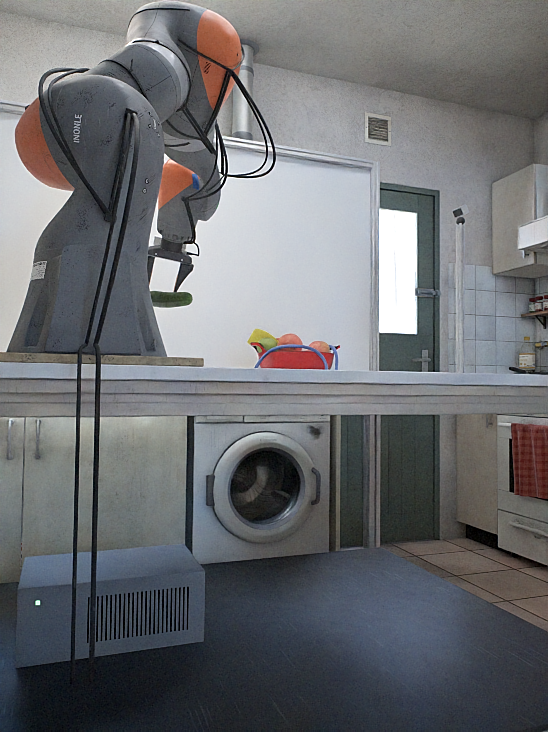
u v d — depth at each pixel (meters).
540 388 1.049
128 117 0.836
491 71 3.143
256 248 2.237
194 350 2.141
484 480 3.175
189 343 2.136
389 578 1.929
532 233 3.060
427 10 2.644
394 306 3.341
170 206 1.504
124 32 2.831
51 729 1.060
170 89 1.037
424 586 1.854
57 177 0.919
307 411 0.891
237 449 2.350
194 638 1.427
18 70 2.697
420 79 3.231
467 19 2.705
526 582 2.629
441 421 3.395
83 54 2.795
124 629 1.370
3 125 1.943
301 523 2.434
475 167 3.534
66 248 0.792
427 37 2.846
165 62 1.025
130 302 0.820
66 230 0.852
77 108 0.853
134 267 0.893
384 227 3.336
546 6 2.608
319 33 2.823
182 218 1.522
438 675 1.276
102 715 1.107
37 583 1.334
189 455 2.420
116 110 0.855
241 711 1.126
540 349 3.584
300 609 1.649
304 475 2.447
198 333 2.148
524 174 3.304
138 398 0.815
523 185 3.309
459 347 1.818
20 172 1.956
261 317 2.235
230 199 2.208
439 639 1.460
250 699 1.169
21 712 1.114
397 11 2.653
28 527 2.119
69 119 0.856
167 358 0.821
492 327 3.535
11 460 2.108
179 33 1.148
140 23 1.108
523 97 3.417
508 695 1.195
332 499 2.566
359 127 3.279
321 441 2.522
